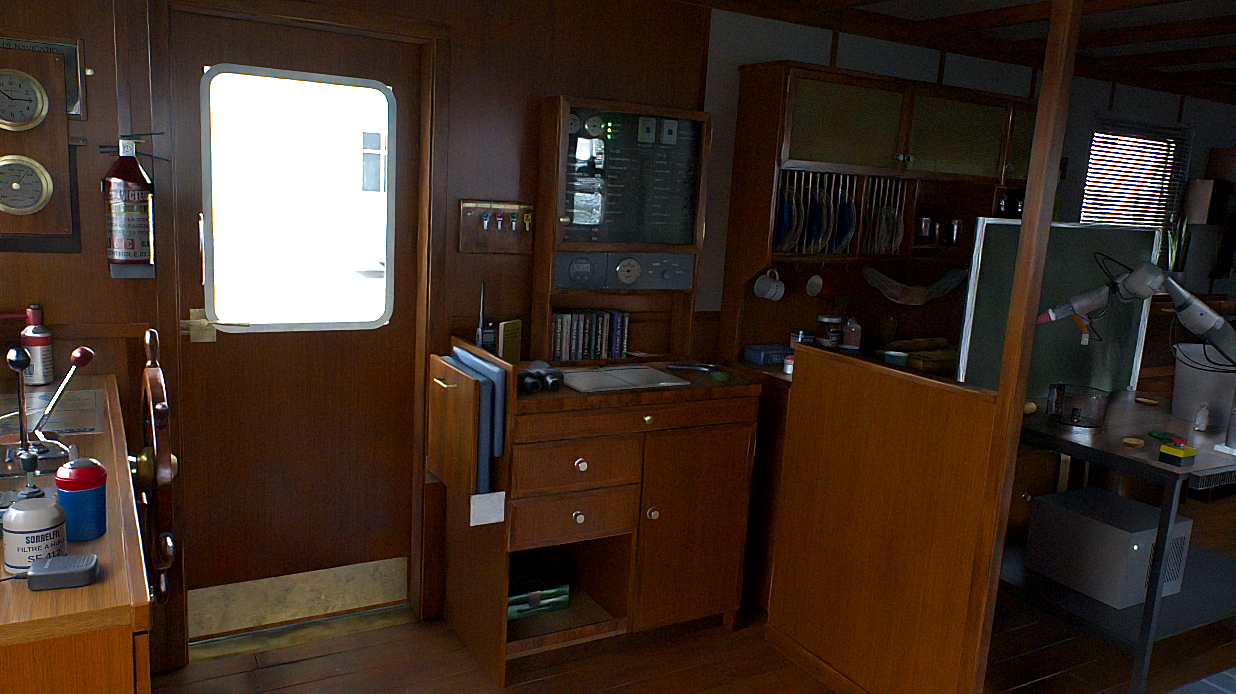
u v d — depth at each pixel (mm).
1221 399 3288
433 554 3114
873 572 2696
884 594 2661
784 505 3032
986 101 3678
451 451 2725
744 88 3357
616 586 2995
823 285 3504
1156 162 4748
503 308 3086
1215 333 2888
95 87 2383
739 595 3150
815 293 3582
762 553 3372
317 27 2673
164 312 2554
